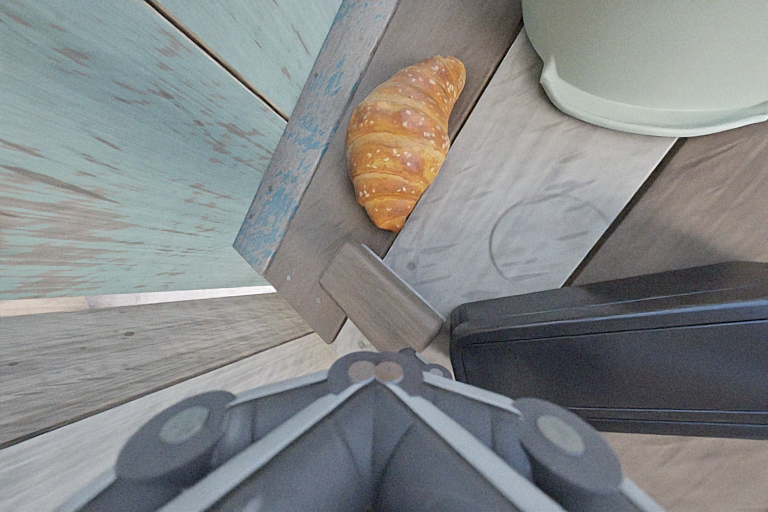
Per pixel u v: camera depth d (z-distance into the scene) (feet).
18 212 0.472
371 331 0.479
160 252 0.720
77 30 0.416
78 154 0.492
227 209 0.813
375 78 0.656
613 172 0.417
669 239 0.380
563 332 0.298
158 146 0.584
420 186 0.494
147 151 0.573
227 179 0.758
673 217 0.379
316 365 0.922
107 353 0.566
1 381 0.432
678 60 0.317
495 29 0.522
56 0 0.387
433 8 0.592
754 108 0.340
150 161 0.587
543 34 0.431
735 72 0.304
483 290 0.498
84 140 0.488
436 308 0.539
